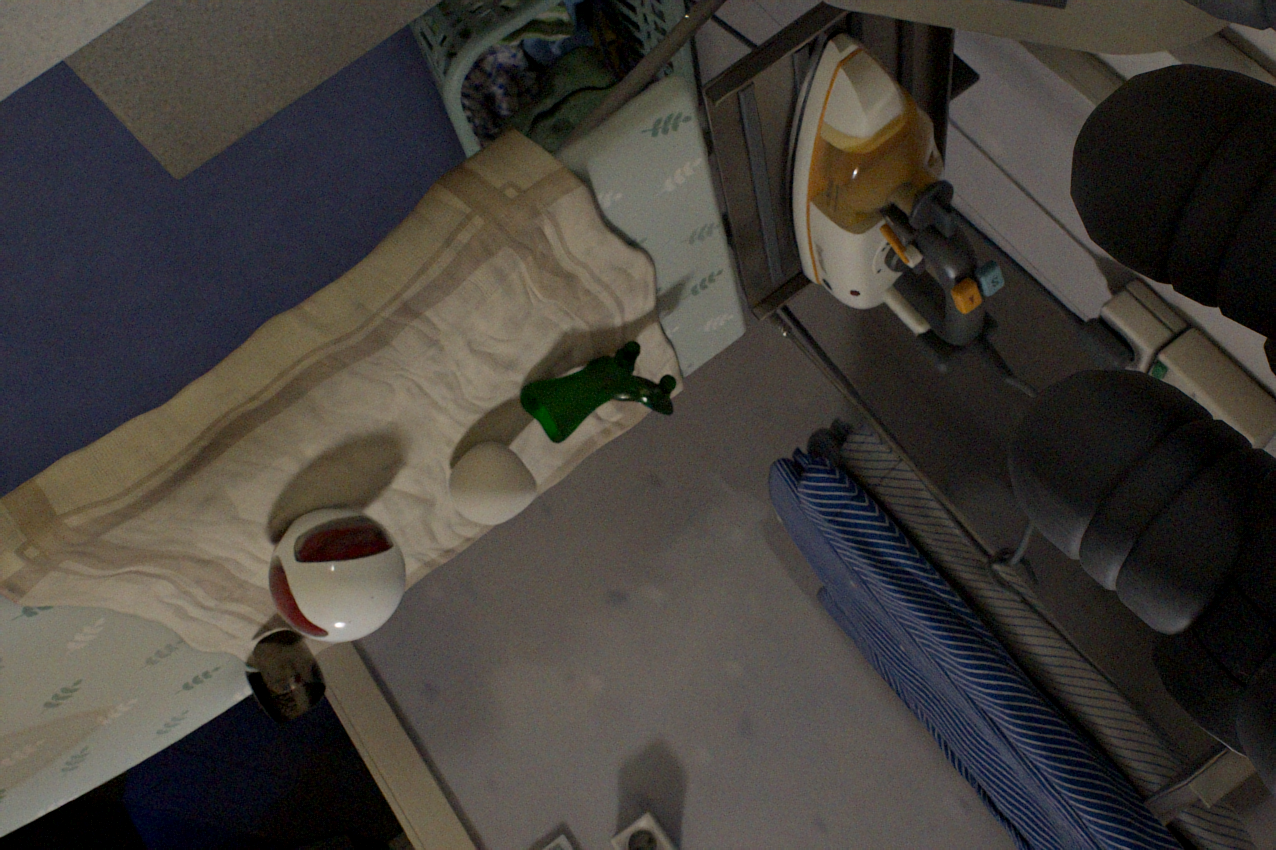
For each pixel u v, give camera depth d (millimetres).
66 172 1566
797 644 1734
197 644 892
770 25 1505
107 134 1560
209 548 810
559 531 1859
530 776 1730
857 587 1486
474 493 888
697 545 1813
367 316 729
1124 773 1188
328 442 800
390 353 767
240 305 1938
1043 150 1136
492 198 734
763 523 1808
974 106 1195
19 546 705
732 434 1869
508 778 1734
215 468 753
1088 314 1266
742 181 885
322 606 804
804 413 1861
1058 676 1162
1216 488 112
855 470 1301
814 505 1294
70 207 1610
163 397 1991
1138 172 110
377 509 906
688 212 857
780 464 1408
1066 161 1114
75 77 1475
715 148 833
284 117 1709
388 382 789
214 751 3082
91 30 442
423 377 811
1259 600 107
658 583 1802
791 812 1652
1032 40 565
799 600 1756
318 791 3716
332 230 1935
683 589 1792
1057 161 1127
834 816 1640
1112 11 532
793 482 1396
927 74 927
